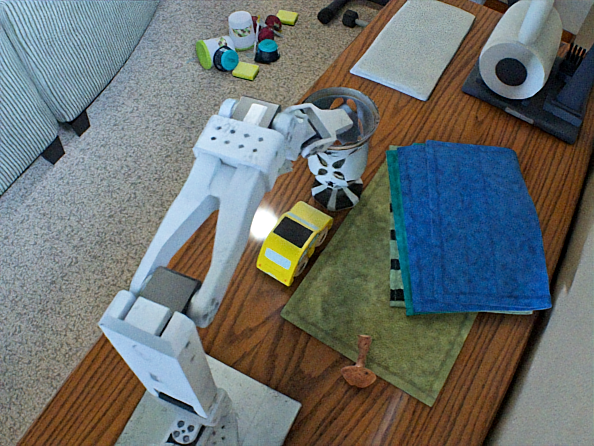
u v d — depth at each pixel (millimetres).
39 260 1430
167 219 281
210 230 572
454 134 644
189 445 376
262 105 308
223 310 520
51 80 1384
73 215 1515
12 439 1139
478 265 512
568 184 600
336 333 501
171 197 1544
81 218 1508
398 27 748
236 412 450
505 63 602
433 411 460
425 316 509
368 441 447
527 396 442
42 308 1346
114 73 1664
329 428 454
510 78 616
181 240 290
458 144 605
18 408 1186
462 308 492
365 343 478
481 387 470
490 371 478
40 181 1591
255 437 437
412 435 448
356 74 704
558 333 457
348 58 724
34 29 1225
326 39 1935
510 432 428
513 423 435
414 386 470
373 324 506
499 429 463
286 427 442
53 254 1441
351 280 532
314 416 461
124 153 1643
